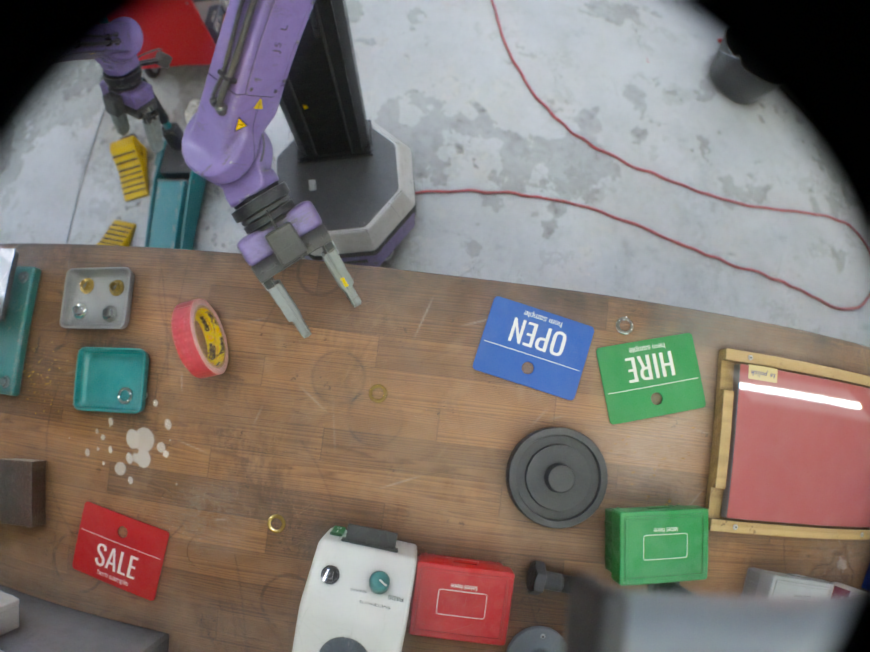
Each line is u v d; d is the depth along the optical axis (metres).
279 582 0.597
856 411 0.564
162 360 0.617
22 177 1.650
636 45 1.607
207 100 0.378
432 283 0.612
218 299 0.619
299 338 0.613
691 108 1.588
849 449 0.562
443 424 0.602
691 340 0.596
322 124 1.191
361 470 0.602
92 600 0.602
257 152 0.421
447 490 0.597
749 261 1.551
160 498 0.607
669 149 1.581
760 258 1.550
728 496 0.565
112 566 0.601
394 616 0.474
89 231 1.624
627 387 0.595
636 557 0.529
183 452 0.609
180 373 0.615
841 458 0.561
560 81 1.605
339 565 0.503
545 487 0.573
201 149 0.406
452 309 0.610
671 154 1.579
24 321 0.610
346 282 0.514
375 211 1.337
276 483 0.604
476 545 0.593
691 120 1.585
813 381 0.568
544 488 0.573
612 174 1.580
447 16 1.632
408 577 0.503
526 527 0.592
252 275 0.619
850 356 0.591
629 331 0.600
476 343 0.606
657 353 0.596
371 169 1.344
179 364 0.616
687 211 1.566
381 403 0.606
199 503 0.605
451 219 1.586
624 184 1.577
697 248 1.558
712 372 0.596
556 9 1.624
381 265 1.584
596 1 1.623
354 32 1.638
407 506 0.598
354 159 1.348
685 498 0.588
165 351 0.617
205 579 0.600
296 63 0.956
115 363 0.614
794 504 0.561
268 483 0.604
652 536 0.530
